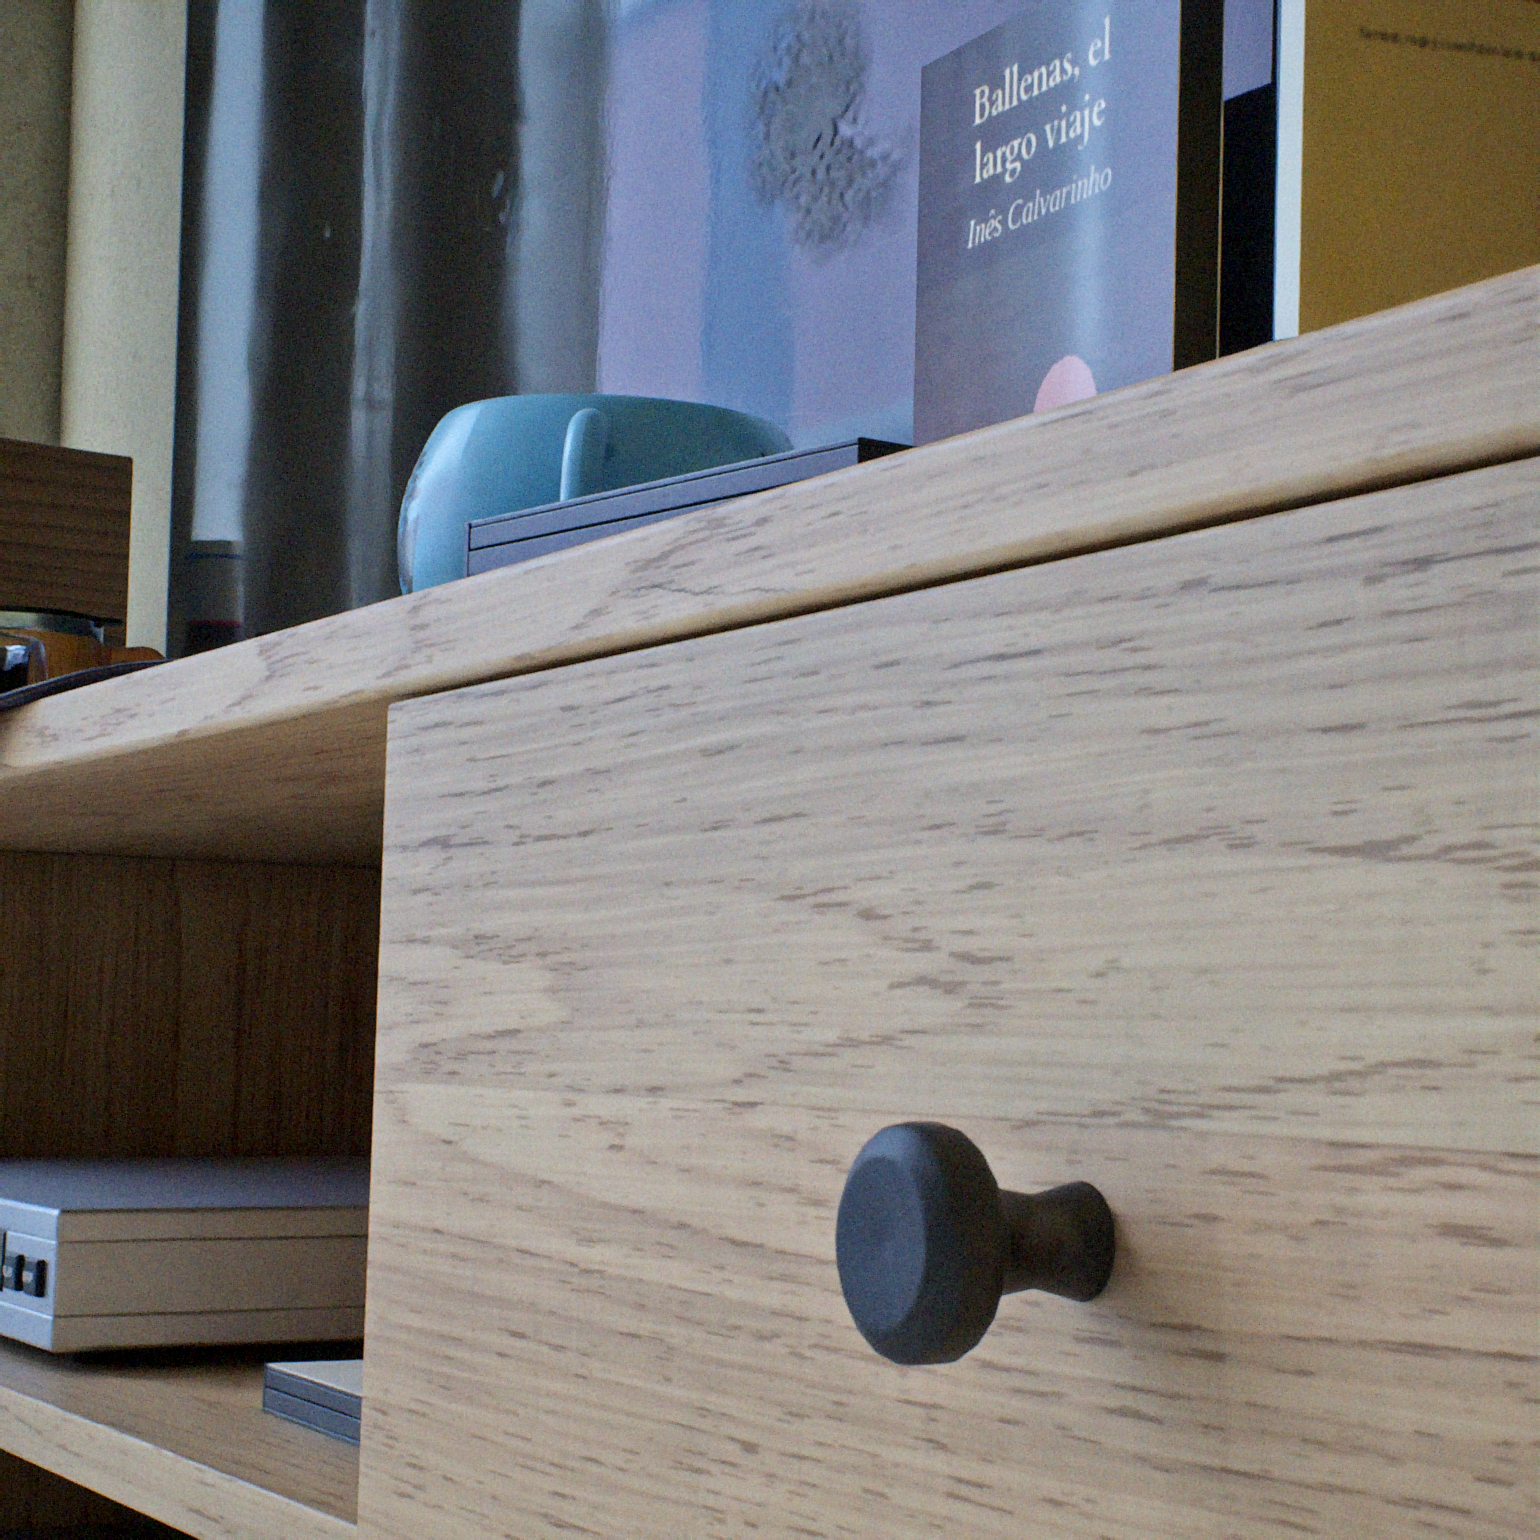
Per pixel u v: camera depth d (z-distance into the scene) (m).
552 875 0.597
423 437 1.376
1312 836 0.397
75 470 2.050
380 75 1.446
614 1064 0.569
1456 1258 0.370
